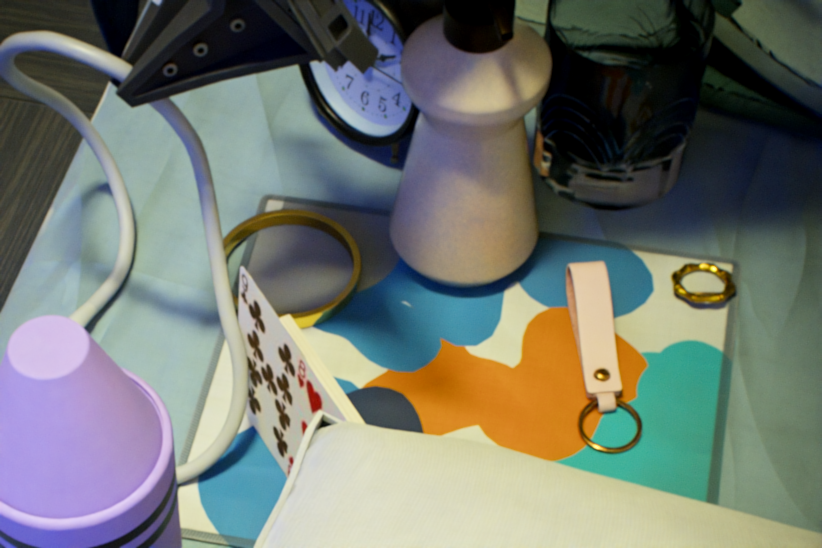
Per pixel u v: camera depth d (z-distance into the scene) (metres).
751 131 0.948
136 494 0.654
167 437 0.668
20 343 0.627
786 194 0.922
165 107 0.743
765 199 0.921
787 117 0.940
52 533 0.651
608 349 0.853
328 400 0.748
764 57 0.931
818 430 0.837
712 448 0.831
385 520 0.591
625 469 0.826
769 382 0.854
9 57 0.763
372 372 0.865
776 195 0.922
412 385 0.859
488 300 0.887
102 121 0.973
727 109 0.947
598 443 0.835
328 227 0.912
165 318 0.891
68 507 0.648
